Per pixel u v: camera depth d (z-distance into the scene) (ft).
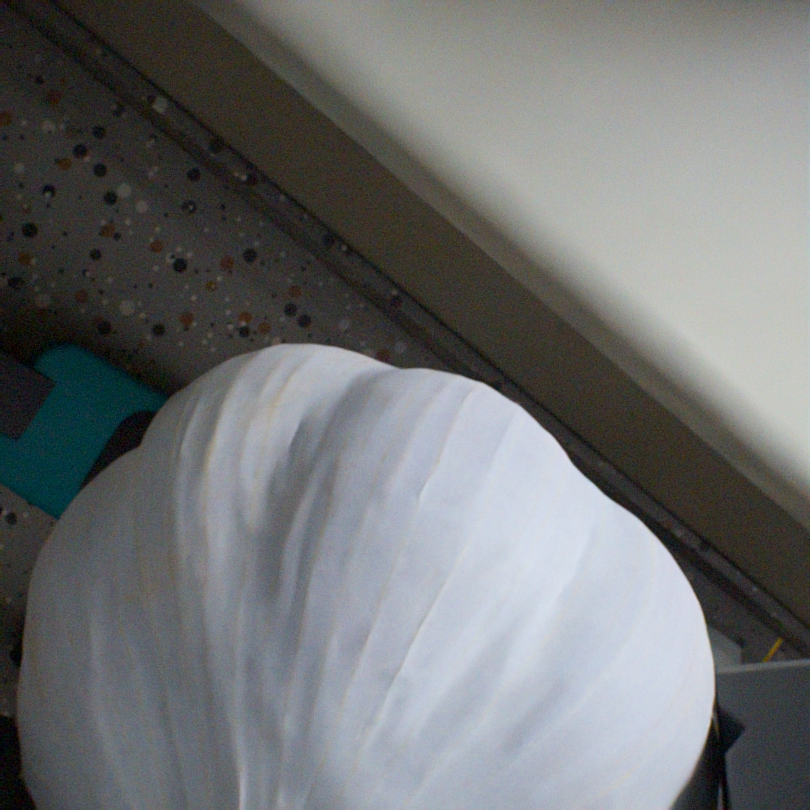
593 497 0.385
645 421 3.263
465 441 0.356
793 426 0.887
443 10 0.788
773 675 0.388
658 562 0.377
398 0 0.780
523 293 2.932
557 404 3.840
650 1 0.822
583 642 0.350
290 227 3.843
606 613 0.355
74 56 3.706
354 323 4.101
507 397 3.983
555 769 0.341
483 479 0.351
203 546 0.351
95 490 0.394
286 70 0.826
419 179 0.845
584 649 0.349
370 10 0.776
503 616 0.345
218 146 3.656
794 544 3.382
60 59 3.773
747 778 0.363
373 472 0.347
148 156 3.872
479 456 0.355
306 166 3.250
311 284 4.049
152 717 0.353
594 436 3.901
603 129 0.824
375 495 0.344
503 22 0.798
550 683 0.344
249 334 4.018
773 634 4.648
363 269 3.810
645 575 0.369
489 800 0.339
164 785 0.350
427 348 4.145
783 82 0.853
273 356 0.385
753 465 0.929
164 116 3.613
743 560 4.089
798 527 3.179
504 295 3.069
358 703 0.335
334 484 0.347
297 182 3.493
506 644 0.344
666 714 0.355
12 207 3.788
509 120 0.807
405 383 0.371
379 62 0.781
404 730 0.336
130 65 3.570
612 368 3.001
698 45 0.834
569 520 0.363
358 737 0.335
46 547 0.394
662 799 0.360
